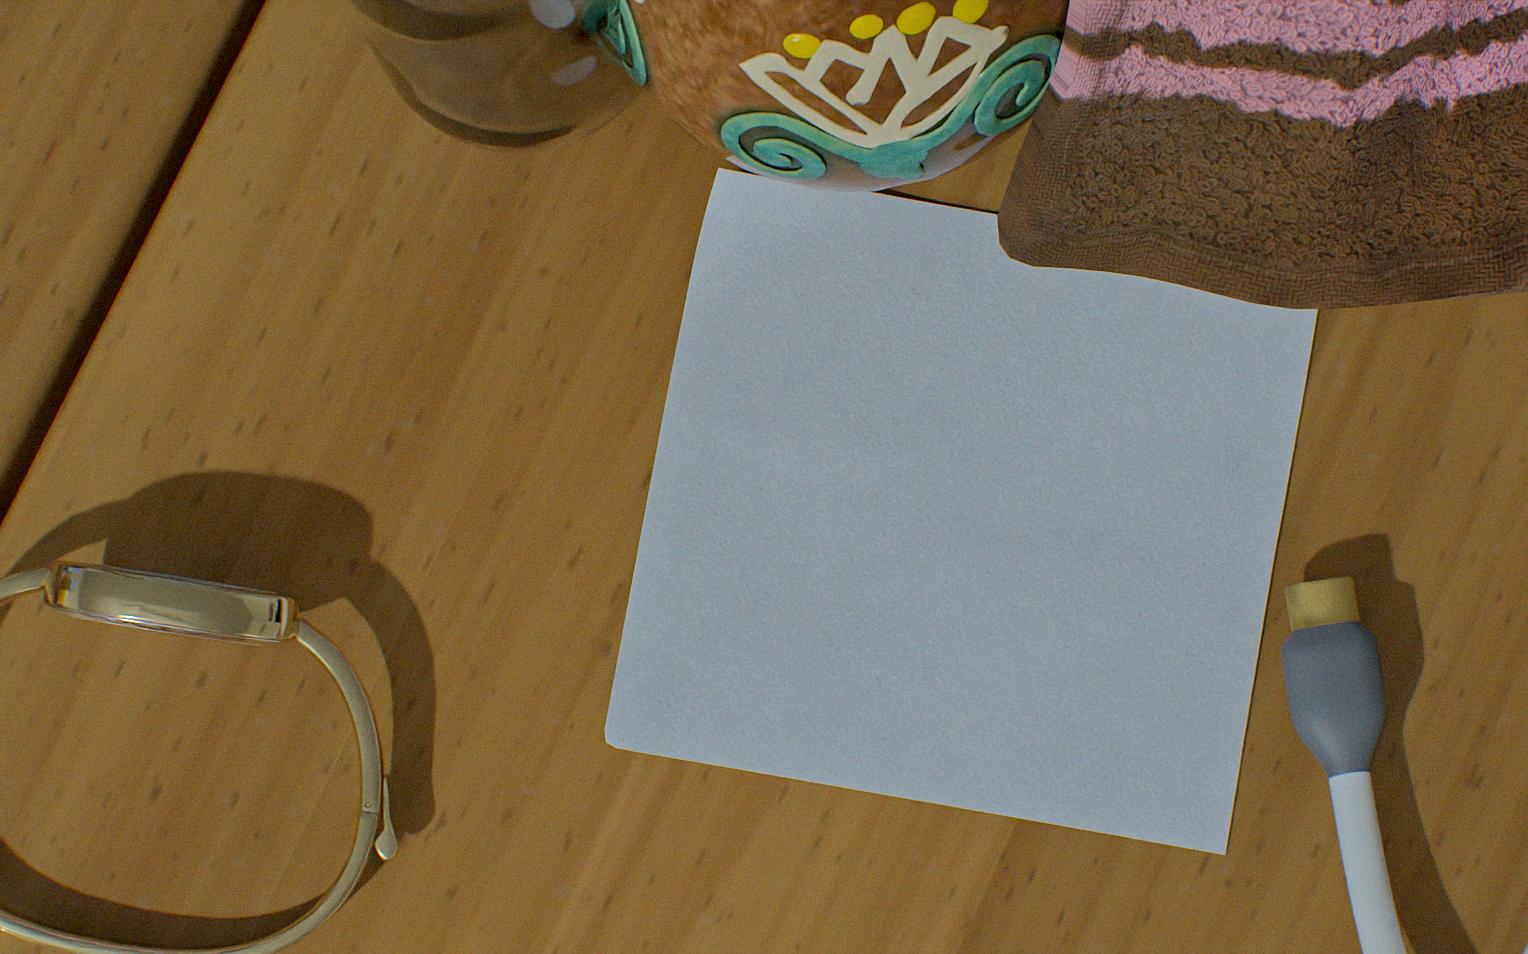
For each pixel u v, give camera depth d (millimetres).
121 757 605
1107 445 613
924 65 572
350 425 614
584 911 601
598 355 615
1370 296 612
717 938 601
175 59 623
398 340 616
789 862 603
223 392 614
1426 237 614
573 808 604
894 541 610
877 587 609
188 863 602
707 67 578
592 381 615
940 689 607
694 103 587
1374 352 616
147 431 613
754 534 610
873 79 572
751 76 575
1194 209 607
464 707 606
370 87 622
